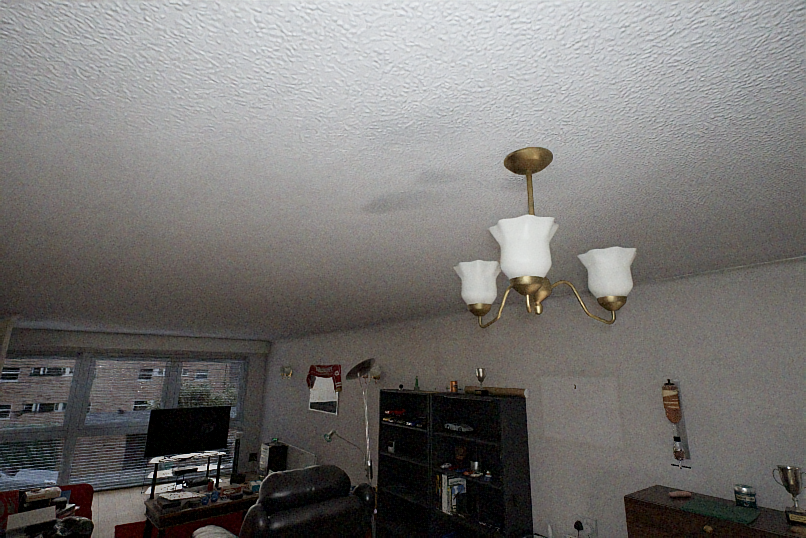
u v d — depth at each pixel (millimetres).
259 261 2105
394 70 755
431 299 3167
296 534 2673
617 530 2436
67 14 643
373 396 4778
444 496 3296
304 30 668
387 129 940
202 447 6643
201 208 1416
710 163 1076
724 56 713
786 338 1960
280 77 776
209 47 706
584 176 1155
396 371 4484
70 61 742
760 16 633
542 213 1427
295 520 2656
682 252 1868
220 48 708
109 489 6320
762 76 760
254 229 1623
